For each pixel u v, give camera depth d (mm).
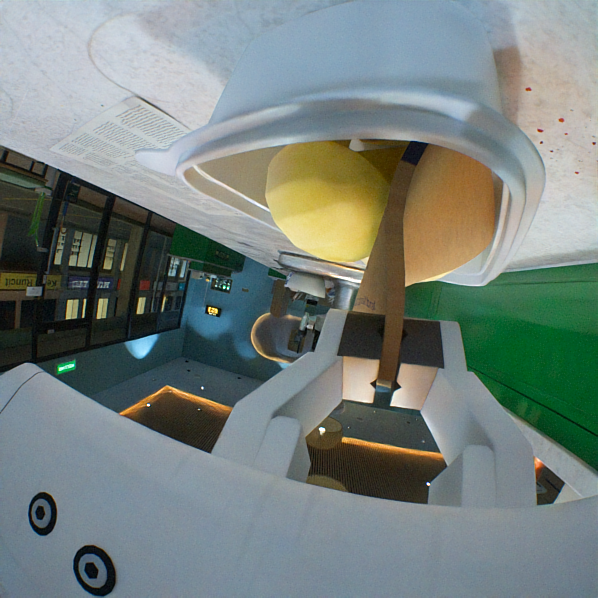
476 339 379
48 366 2910
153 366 5870
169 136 185
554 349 213
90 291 3582
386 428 5635
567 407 174
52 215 2543
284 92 61
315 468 3871
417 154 51
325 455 4304
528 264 270
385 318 64
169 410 4478
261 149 126
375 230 91
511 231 64
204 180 107
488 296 369
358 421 5769
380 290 71
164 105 141
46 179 1963
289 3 61
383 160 125
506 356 295
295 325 6879
